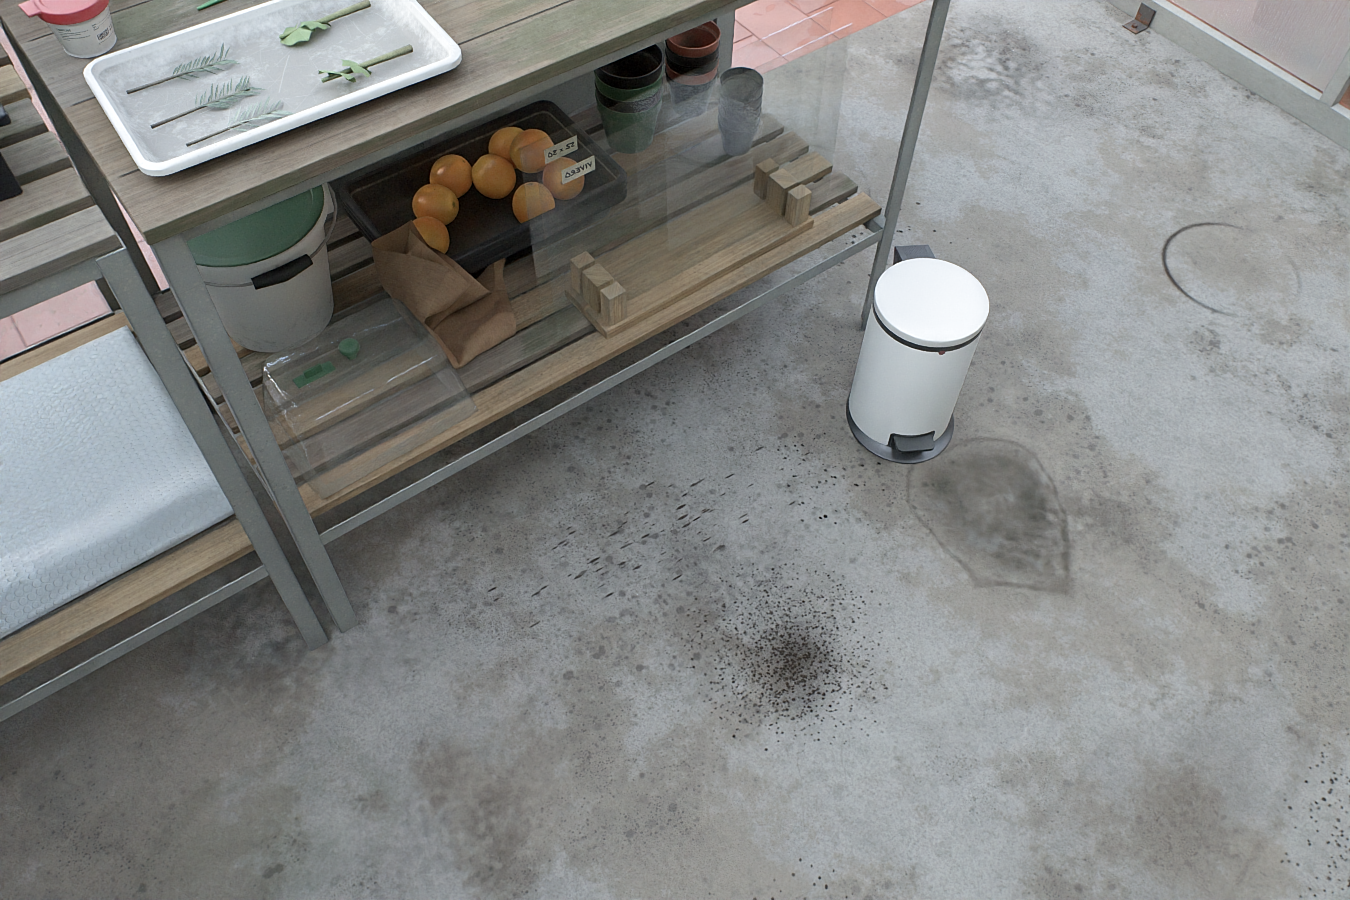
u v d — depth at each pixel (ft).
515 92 3.683
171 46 3.611
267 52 3.689
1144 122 7.717
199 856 4.738
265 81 3.600
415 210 5.516
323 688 5.188
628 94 5.747
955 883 4.731
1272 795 4.978
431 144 6.145
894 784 4.975
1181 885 4.744
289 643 5.318
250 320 5.021
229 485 4.183
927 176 7.348
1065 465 6.009
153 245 3.296
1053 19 8.409
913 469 5.975
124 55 3.554
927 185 7.297
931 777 4.997
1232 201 7.262
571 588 5.518
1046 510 5.838
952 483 5.927
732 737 5.088
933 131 7.618
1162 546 5.723
